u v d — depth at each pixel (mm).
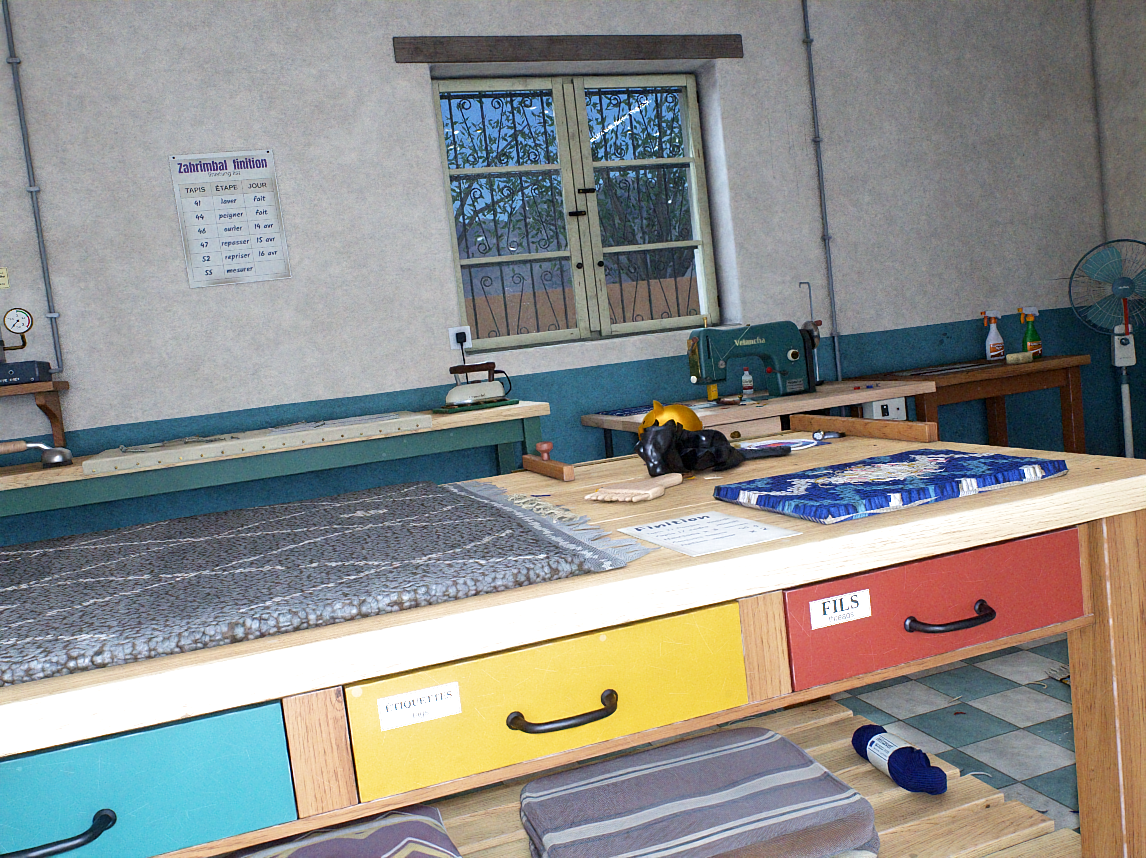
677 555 1106
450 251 3674
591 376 3878
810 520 1205
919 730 2402
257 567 1207
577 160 3996
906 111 4318
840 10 4183
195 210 3366
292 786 976
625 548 1153
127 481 2902
